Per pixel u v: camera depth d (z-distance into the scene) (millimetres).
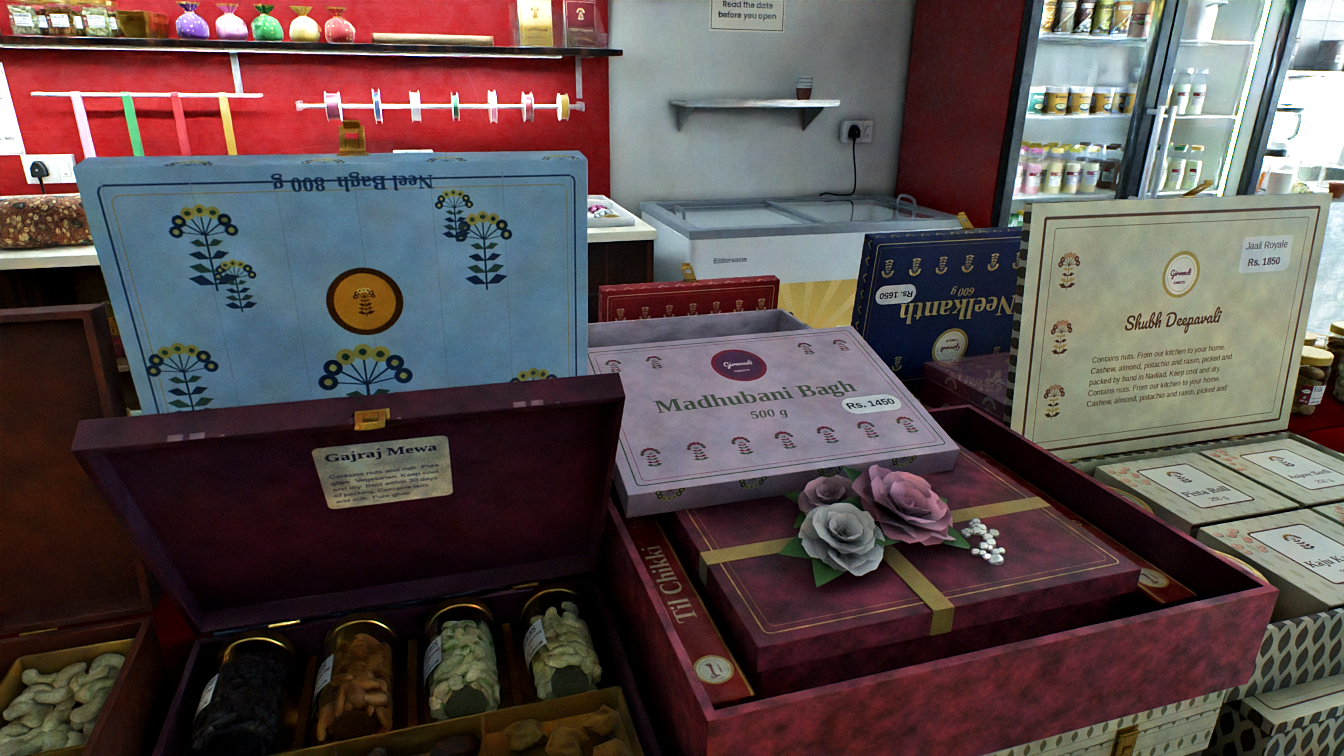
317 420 523
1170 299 1004
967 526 760
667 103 3005
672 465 786
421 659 722
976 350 1365
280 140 2649
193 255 569
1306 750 747
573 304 672
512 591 740
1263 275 1038
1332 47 3700
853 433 854
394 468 600
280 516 609
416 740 603
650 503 761
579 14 2662
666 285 1198
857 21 3116
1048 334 963
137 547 566
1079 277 956
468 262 630
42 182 2448
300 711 636
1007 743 613
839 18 3090
